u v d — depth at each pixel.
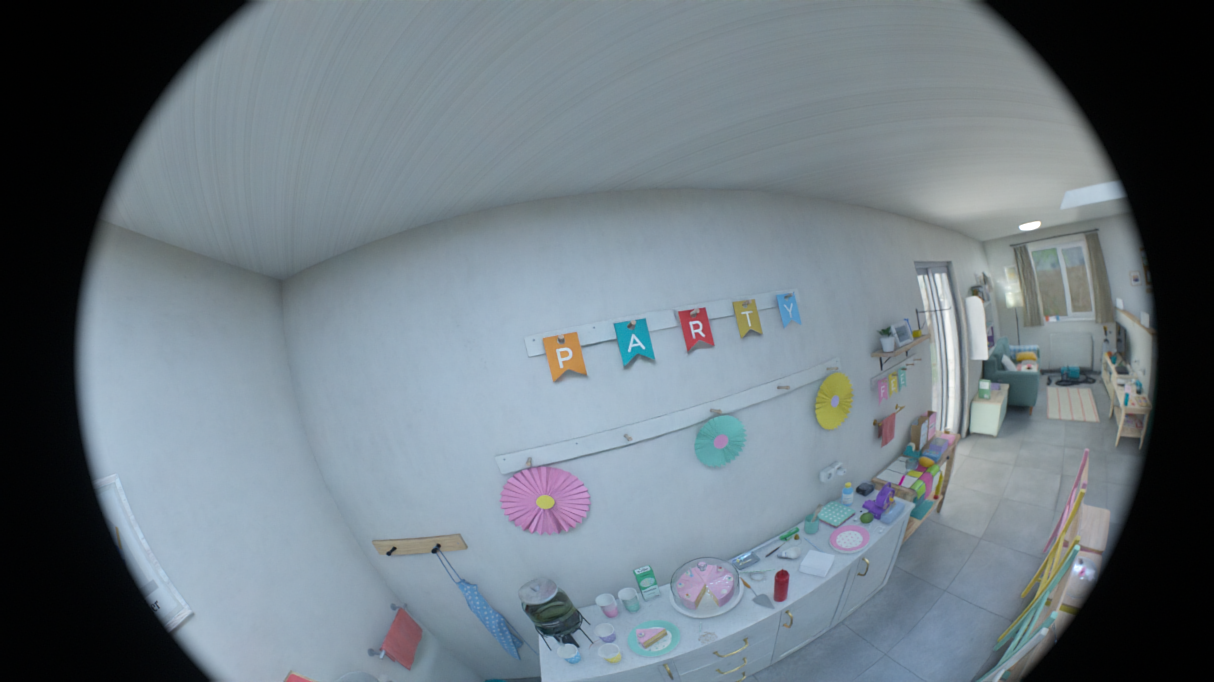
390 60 0.201
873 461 1.315
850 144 0.664
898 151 0.635
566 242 0.951
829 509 1.151
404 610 0.706
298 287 0.726
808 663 0.682
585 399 0.967
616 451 0.988
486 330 0.901
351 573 0.627
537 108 0.475
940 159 0.591
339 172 0.415
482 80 0.343
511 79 0.364
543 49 0.301
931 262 1.646
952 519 1.074
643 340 0.959
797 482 1.168
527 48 0.289
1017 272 1.778
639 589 1.011
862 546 0.805
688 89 0.469
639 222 1.004
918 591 0.742
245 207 0.289
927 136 0.470
